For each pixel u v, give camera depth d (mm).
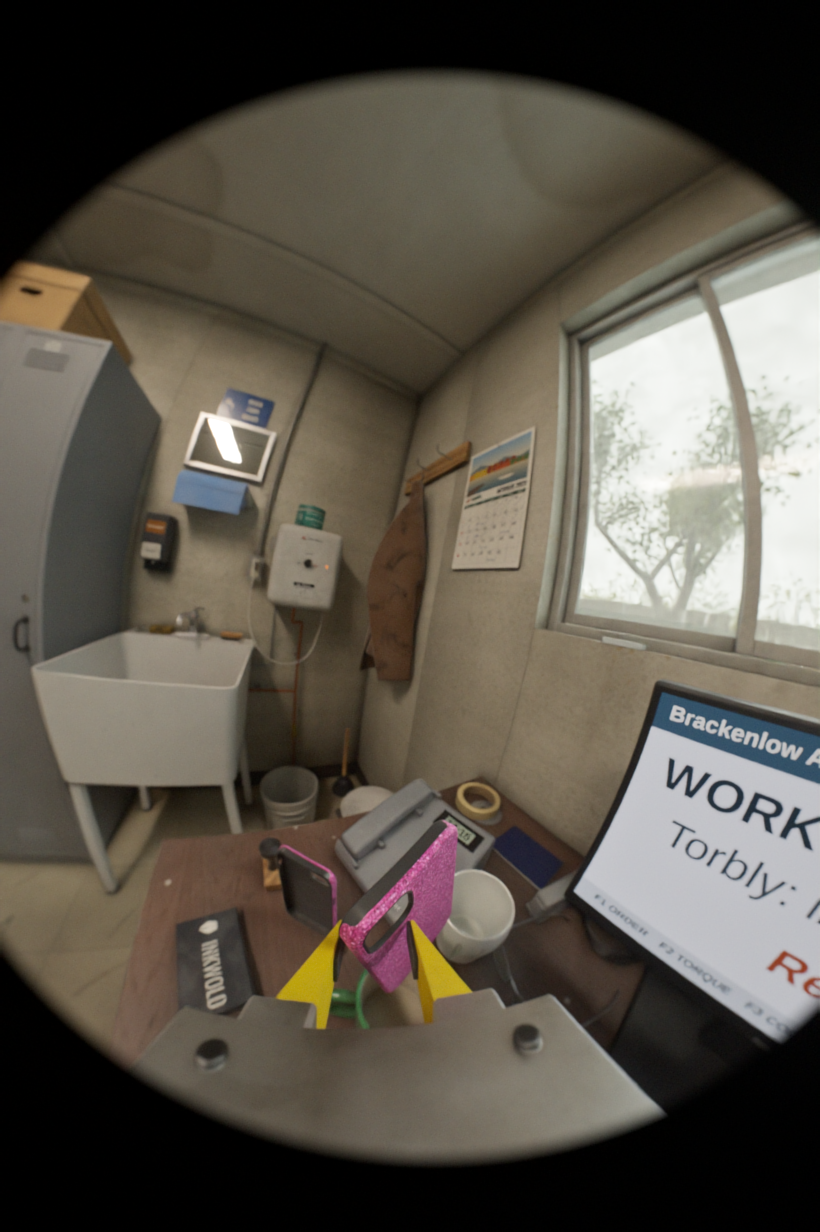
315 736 1271
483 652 685
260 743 1102
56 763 336
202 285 503
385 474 1292
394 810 363
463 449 840
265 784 915
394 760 1033
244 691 773
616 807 201
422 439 1207
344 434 1127
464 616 770
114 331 355
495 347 768
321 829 361
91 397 307
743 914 80
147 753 432
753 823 103
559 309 510
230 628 983
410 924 82
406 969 96
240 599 994
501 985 155
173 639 763
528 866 337
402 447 1317
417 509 956
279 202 288
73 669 392
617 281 346
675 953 102
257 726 1089
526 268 503
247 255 438
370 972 68
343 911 229
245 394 822
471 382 885
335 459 1130
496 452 712
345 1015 105
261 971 129
